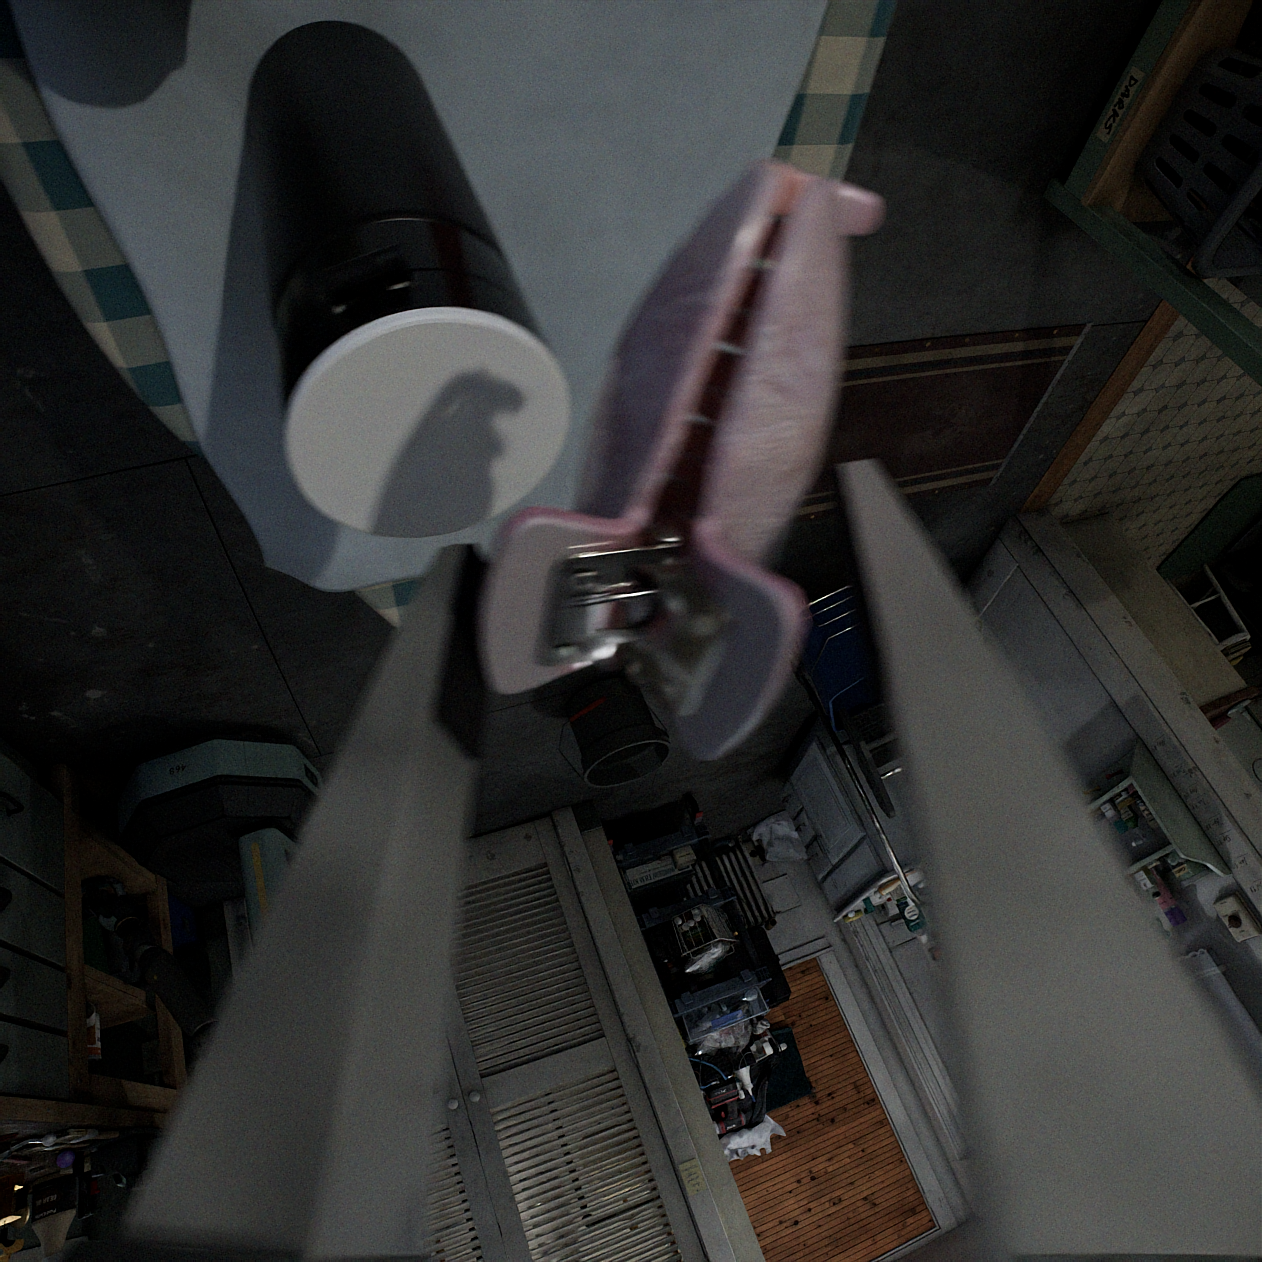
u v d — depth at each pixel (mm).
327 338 169
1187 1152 53
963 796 76
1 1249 1616
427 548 518
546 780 3129
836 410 1913
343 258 181
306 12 258
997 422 2184
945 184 1459
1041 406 2195
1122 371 2182
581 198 357
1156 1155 54
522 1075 2842
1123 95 1333
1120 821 2387
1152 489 2916
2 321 1072
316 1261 66
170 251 308
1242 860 2088
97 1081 1688
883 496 105
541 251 373
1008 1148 57
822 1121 4131
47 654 1641
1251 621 4104
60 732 1866
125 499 1405
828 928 4737
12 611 1509
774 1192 3917
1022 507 2656
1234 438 2808
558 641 114
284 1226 68
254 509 438
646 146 345
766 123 353
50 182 273
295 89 236
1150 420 2478
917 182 1436
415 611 118
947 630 89
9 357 1116
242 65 265
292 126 225
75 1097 1581
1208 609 4240
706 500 100
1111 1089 57
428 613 117
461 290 176
